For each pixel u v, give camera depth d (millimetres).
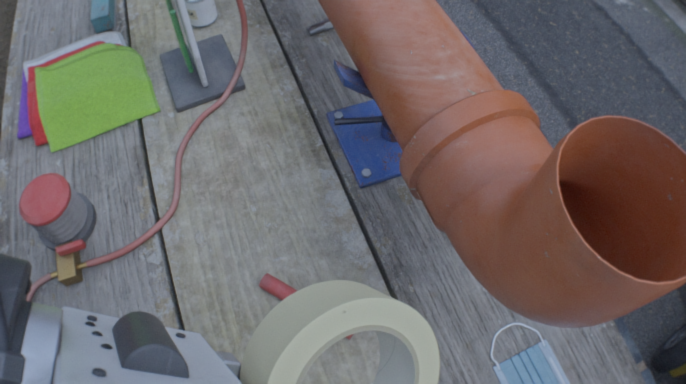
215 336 490
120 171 592
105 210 564
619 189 316
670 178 271
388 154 596
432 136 379
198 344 264
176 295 542
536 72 1587
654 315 1152
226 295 513
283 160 600
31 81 645
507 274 310
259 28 724
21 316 180
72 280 506
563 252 241
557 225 239
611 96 1543
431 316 503
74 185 582
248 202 571
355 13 470
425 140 383
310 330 239
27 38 733
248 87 661
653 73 1613
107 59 659
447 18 453
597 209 351
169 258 534
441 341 489
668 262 269
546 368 471
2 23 1759
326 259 535
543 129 1461
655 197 289
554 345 484
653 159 276
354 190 579
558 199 238
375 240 547
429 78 404
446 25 438
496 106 368
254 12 744
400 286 520
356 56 479
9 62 704
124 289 514
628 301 236
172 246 541
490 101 370
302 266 531
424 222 559
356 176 580
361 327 254
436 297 513
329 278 524
